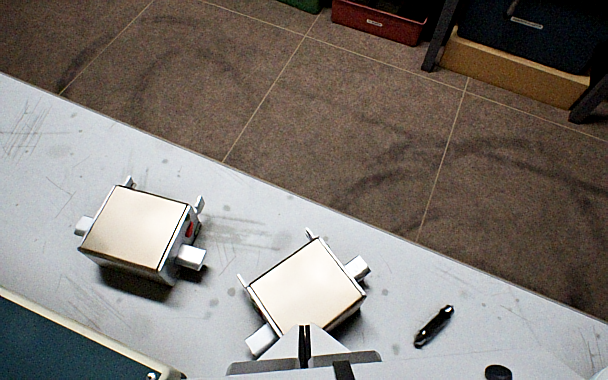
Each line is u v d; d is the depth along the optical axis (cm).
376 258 25.6
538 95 133.1
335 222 26.6
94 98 125.8
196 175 27.8
